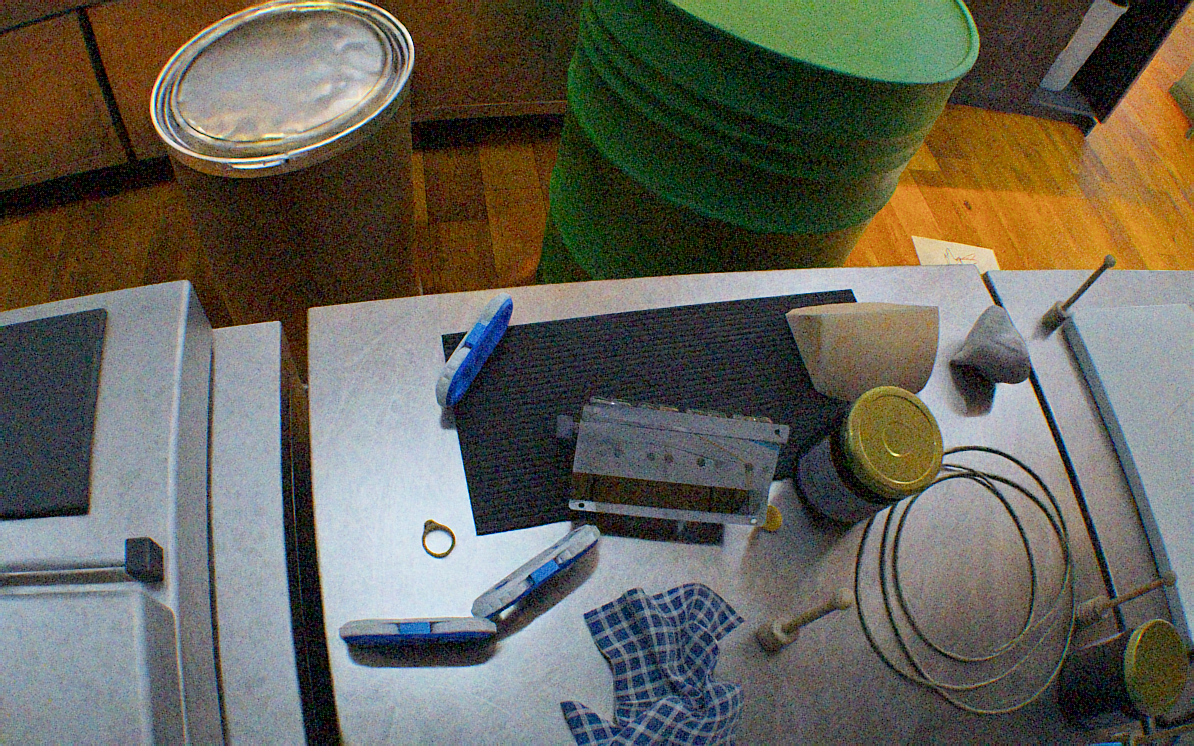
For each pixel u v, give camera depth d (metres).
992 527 0.537
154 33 1.223
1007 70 2.122
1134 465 0.574
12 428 0.362
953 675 0.476
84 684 0.274
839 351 0.539
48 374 0.383
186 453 0.407
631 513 0.469
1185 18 4.009
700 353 0.560
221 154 0.912
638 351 0.552
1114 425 0.597
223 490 0.456
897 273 0.643
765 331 0.580
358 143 0.979
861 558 0.504
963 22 0.967
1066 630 0.504
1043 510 0.553
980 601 0.506
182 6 1.194
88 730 0.264
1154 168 2.545
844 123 0.884
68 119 1.319
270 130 0.929
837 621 0.484
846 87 0.829
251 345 0.508
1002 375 0.574
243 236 1.043
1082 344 0.630
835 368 0.545
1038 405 0.603
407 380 0.516
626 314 0.566
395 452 0.491
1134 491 0.575
